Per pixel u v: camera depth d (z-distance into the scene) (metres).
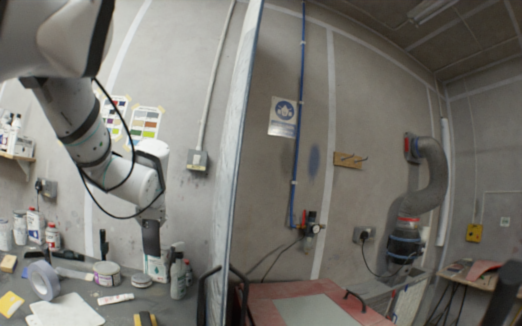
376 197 1.110
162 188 0.528
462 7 0.601
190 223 0.837
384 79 1.220
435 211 1.315
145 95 0.819
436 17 0.842
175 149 0.844
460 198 1.316
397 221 1.047
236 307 0.611
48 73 0.119
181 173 0.844
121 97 0.785
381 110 1.176
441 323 1.019
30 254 0.386
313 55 1.066
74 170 0.697
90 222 0.703
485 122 1.058
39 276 0.292
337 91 1.086
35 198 0.599
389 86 1.229
